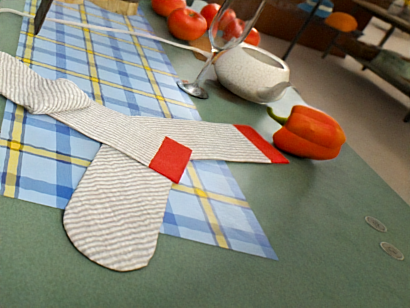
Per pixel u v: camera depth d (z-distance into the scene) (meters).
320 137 0.655
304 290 0.434
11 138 0.508
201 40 1.088
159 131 0.618
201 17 1.032
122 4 1.078
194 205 0.500
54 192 0.450
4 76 0.626
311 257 0.483
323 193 0.613
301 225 0.530
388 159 3.037
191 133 0.642
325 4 3.584
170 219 0.467
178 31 1.016
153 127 0.624
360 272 0.485
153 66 0.843
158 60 0.880
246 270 0.435
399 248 0.549
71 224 0.413
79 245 0.394
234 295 0.402
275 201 0.559
